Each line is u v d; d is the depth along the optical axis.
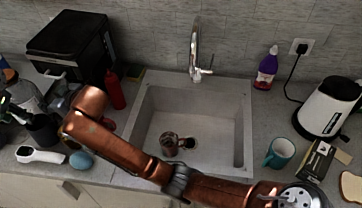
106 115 0.979
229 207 0.533
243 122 0.963
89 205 1.167
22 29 1.101
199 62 1.028
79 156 0.795
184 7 0.908
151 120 1.177
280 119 0.972
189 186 0.646
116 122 0.957
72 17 0.866
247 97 1.046
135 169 0.646
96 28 0.829
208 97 1.097
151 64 1.157
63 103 0.638
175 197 0.666
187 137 1.115
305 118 0.885
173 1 0.895
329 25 0.883
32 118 0.704
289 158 0.758
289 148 0.812
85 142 0.574
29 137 0.909
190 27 0.971
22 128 0.935
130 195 0.950
